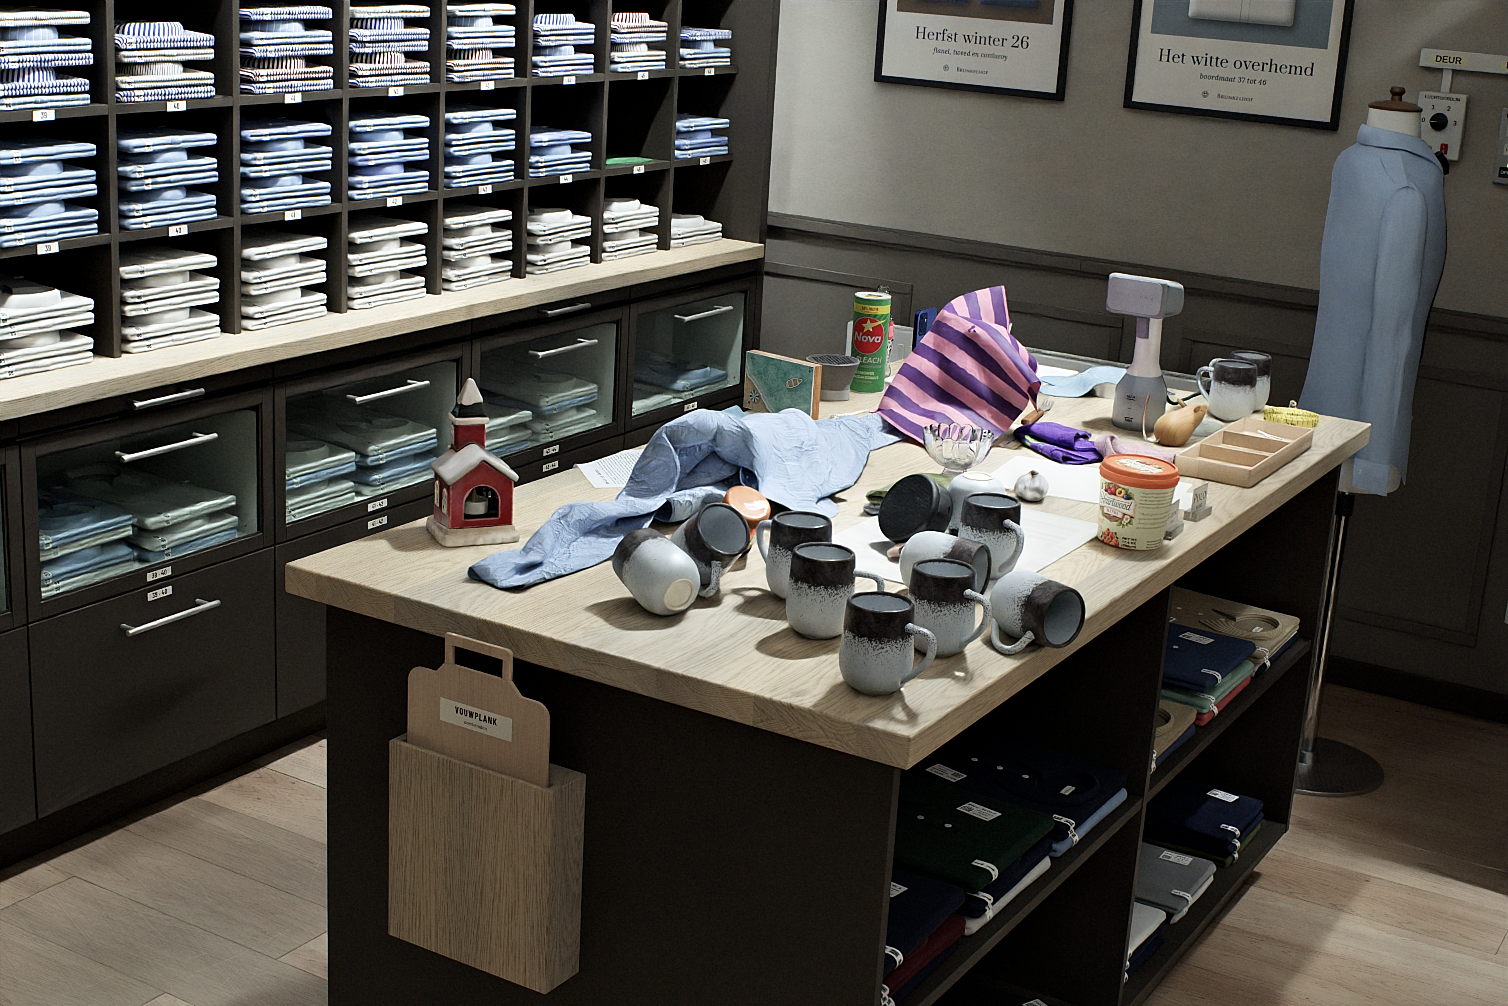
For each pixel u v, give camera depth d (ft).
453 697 8.101
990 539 8.713
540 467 15.810
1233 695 11.437
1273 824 12.888
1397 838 13.715
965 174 17.357
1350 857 13.387
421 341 14.273
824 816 7.519
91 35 11.802
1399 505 16.011
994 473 10.594
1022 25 16.776
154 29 12.083
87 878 12.076
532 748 7.940
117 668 12.356
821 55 17.830
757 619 8.192
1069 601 8.080
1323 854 13.410
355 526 14.038
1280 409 12.262
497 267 15.377
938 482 9.950
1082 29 16.545
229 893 12.011
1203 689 10.980
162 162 12.336
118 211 12.189
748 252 17.790
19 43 11.227
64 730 12.077
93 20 11.768
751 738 7.617
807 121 18.040
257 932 11.580
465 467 8.803
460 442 8.970
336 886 8.966
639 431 16.939
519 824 8.002
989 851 8.792
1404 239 13.038
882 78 17.497
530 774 7.974
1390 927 12.444
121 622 12.313
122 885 12.020
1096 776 9.938
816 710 7.289
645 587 8.043
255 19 12.736
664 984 8.095
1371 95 15.459
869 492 9.704
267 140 13.152
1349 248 13.410
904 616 7.344
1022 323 17.373
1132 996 10.681
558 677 8.044
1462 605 15.915
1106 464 9.408
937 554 8.438
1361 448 13.460
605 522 9.096
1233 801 12.713
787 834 7.624
